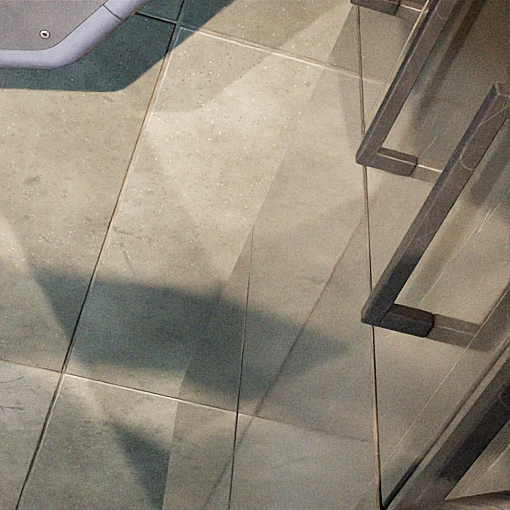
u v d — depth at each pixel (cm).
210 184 126.5
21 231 133.0
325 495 63.2
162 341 145.3
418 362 54.5
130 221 131.0
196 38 113.3
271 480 76.7
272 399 83.7
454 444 38.2
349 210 77.3
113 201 129.0
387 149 64.7
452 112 60.8
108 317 142.7
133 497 170.3
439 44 67.3
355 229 74.1
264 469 79.6
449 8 57.3
